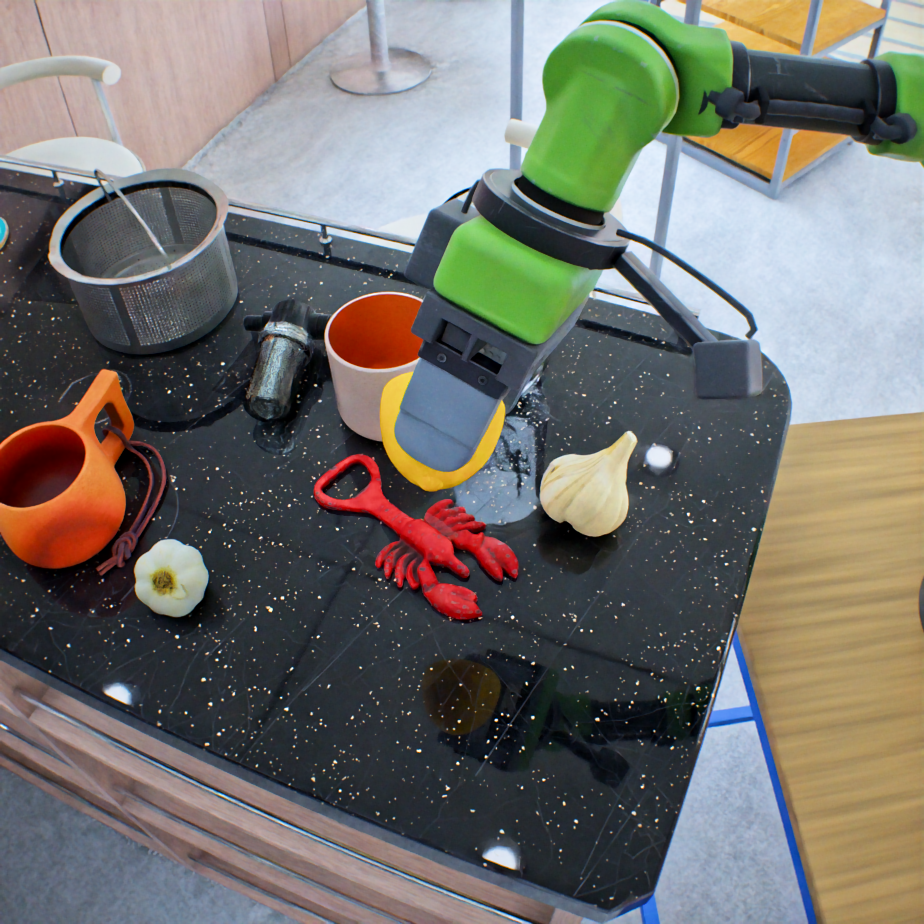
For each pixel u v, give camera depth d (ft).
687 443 2.186
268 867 3.372
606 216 1.334
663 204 6.801
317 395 2.300
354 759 1.719
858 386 6.732
